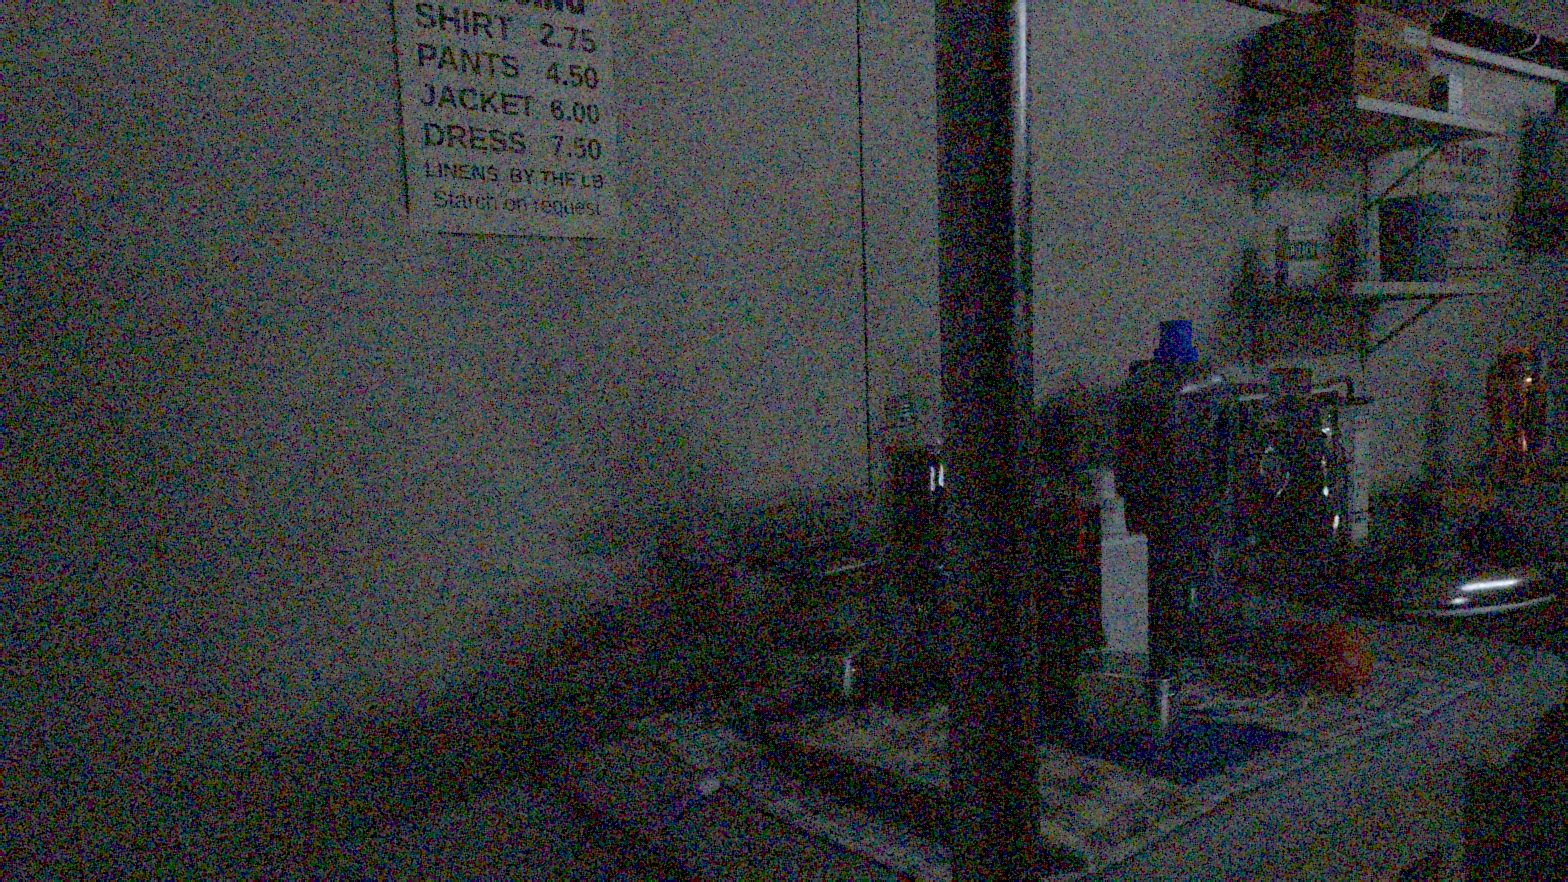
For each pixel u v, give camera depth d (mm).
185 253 897
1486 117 2284
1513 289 2413
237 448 928
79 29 849
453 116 1016
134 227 876
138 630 893
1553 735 1479
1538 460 2328
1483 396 2358
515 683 1087
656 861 653
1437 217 1864
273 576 950
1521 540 1248
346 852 682
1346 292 1644
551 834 695
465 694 1058
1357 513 1515
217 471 920
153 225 883
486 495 1058
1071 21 1519
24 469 843
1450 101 1846
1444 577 1205
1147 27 1617
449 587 1042
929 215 1382
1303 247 1754
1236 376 1809
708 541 1005
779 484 1267
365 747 1005
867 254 1326
